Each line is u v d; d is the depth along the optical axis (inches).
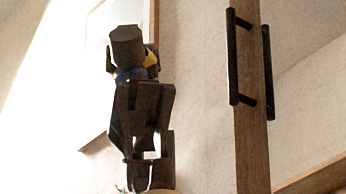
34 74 103.01
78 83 92.00
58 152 90.56
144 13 83.23
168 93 53.30
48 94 97.64
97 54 88.93
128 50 55.09
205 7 75.48
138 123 54.62
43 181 91.29
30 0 112.35
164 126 53.20
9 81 109.13
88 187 82.56
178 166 70.86
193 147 69.94
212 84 70.63
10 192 90.10
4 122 106.00
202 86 71.77
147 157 75.37
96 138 83.57
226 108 67.88
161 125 53.17
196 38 75.04
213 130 68.38
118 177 78.43
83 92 88.75
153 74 58.87
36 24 107.79
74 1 100.14
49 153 92.32
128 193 74.97
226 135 66.71
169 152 64.71
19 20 113.34
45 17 106.04
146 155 75.62
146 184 62.60
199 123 70.35
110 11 89.69
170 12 80.38
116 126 53.91
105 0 91.63
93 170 82.84
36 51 104.87
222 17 72.67
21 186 95.57
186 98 73.22
